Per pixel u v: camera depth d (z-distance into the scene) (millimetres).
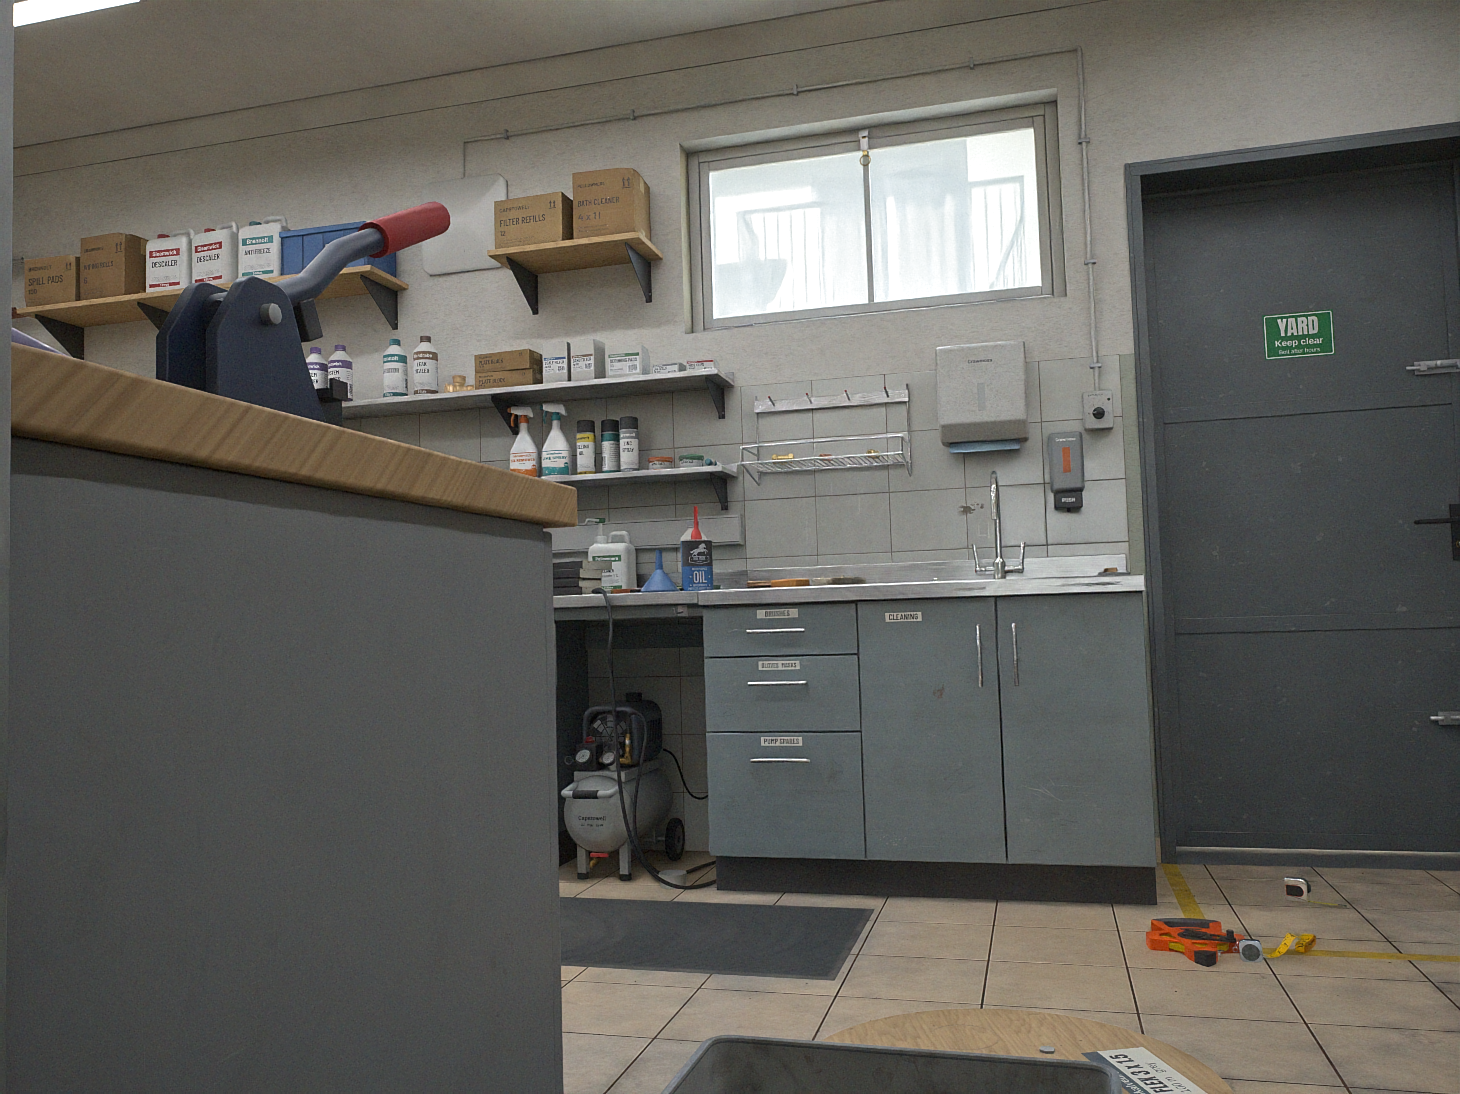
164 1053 449
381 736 606
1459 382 3591
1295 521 3698
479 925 700
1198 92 3636
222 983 482
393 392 4155
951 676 3151
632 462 3923
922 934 2840
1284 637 3689
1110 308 3673
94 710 424
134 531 446
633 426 3935
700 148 4153
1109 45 3716
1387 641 3610
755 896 3277
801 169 4088
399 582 630
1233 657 3726
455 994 668
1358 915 2891
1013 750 3098
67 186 4806
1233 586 3737
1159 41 3676
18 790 391
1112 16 3718
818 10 3892
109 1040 423
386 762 609
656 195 4105
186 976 462
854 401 3857
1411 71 3478
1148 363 3623
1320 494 3683
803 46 3979
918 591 3166
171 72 4187
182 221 4642
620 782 3327
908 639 3187
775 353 3959
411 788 632
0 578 363
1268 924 2836
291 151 4522
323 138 4486
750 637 3307
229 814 491
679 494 4019
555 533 4098
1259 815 3682
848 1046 981
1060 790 3061
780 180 4107
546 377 4001
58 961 403
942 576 3748
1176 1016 2223
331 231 4177
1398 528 3619
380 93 4363
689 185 4180
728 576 3939
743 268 4126
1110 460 3644
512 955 740
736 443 3974
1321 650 3659
